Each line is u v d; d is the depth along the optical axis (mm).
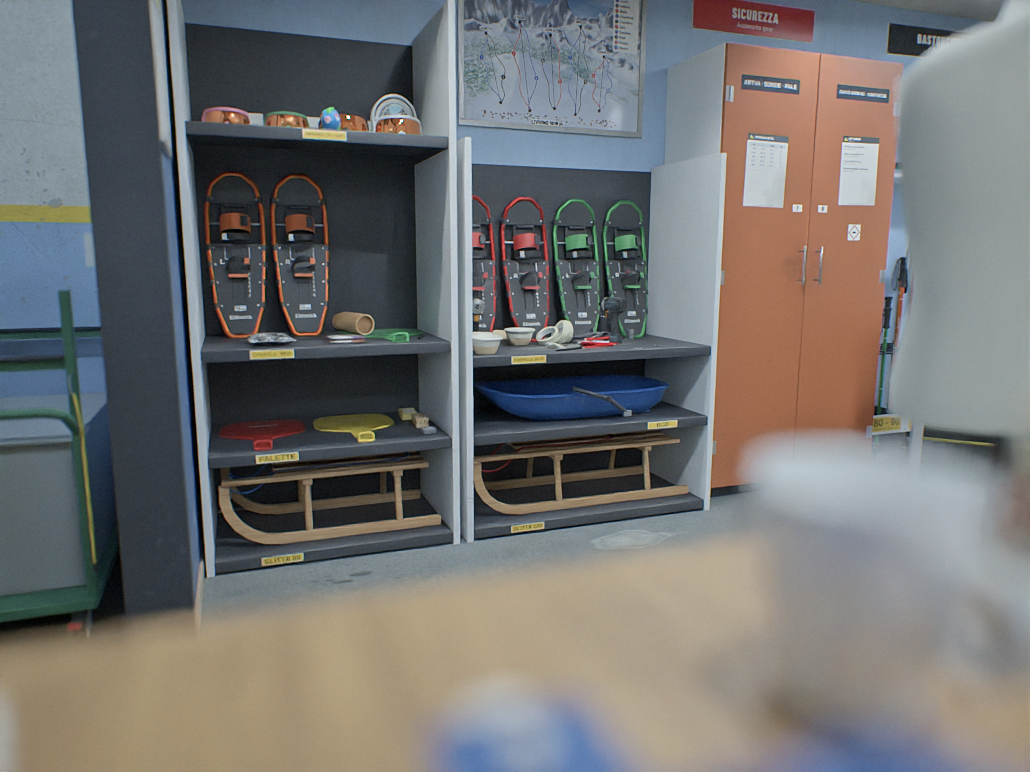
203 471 2476
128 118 1806
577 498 3107
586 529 2996
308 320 2911
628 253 3359
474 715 270
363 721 297
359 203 3036
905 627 271
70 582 2096
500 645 355
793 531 284
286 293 2892
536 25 3179
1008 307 987
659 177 3411
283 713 302
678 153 3379
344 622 377
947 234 1013
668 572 438
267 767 270
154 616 2010
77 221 2709
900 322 3824
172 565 2005
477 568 2618
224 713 302
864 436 3603
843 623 278
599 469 3628
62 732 290
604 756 243
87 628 2084
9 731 290
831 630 281
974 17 3981
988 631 346
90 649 351
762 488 300
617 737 287
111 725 294
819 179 3273
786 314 3326
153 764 271
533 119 3239
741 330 3254
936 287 1042
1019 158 947
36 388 2747
